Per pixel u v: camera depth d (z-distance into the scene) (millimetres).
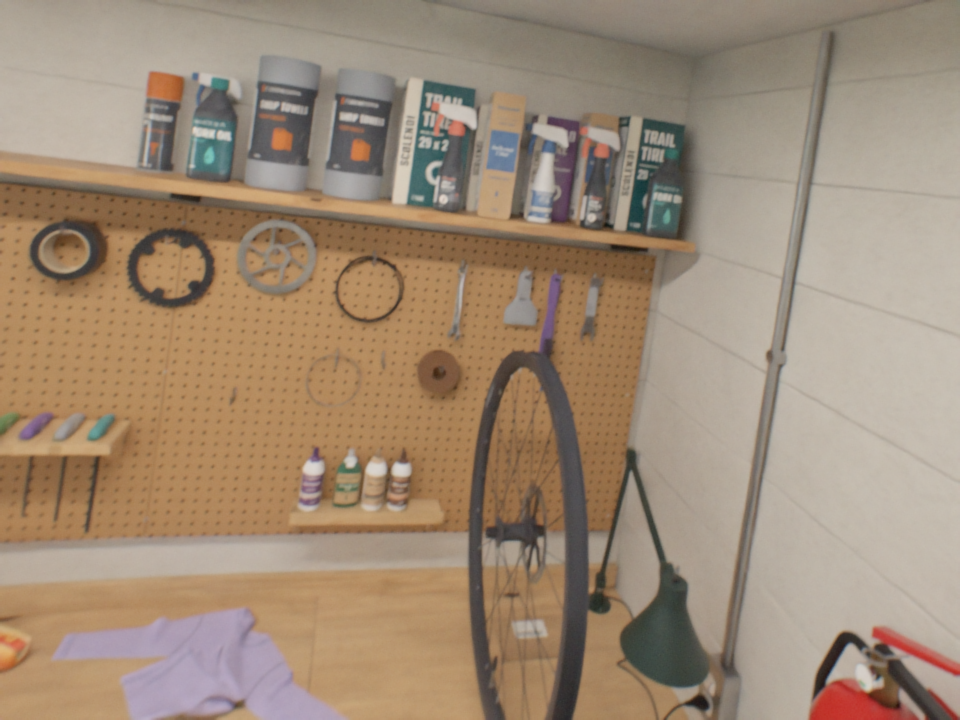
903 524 906
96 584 1377
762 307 1268
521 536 1136
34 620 1339
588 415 1630
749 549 1210
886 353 970
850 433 1016
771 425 1196
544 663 1398
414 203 1397
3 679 1206
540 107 1564
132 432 1366
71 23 1304
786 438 1153
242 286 1400
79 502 1351
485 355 1550
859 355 1019
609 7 1299
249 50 1391
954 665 717
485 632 1261
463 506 1565
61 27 1300
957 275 875
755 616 1171
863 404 999
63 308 1317
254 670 1277
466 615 1508
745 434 1266
